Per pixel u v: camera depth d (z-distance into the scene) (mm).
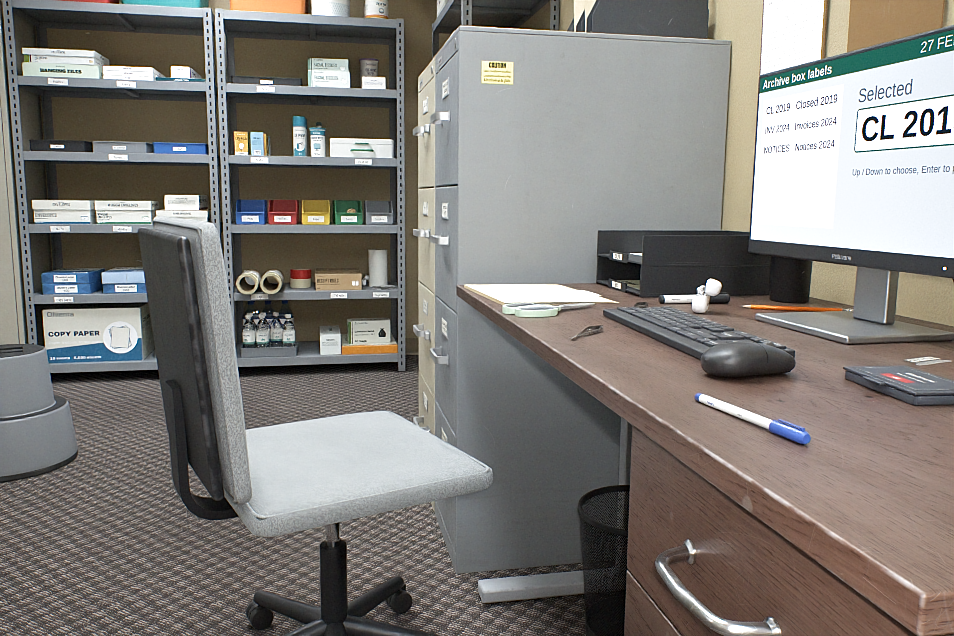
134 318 3857
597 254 1768
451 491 1322
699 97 1864
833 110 1162
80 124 4065
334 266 4435
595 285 1744
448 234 1932
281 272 4096
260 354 4001
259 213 3903
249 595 1806
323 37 4229
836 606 481
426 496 1296
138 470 2618
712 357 836
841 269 1486
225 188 3814
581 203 1844
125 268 4006
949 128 958
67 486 2469
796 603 522
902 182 1034
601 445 1946
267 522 1159
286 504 1197
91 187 4120
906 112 1024
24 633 1641
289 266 4385
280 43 4204
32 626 1668
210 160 3781
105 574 1899
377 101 4332
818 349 1015
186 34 4091
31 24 3899
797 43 1595
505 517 1922
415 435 1516
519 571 1935
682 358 949
